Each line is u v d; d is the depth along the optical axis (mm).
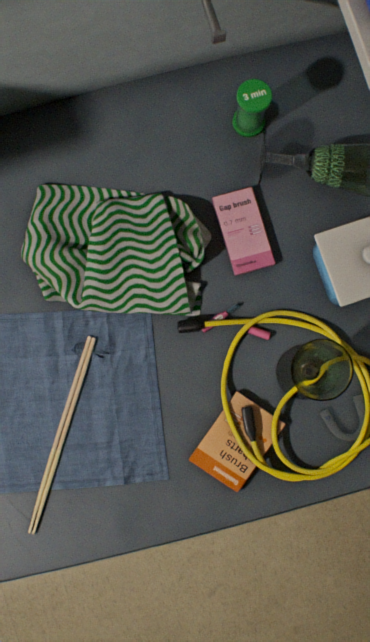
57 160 974
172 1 793
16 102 948
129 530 941
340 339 948
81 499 943
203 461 935
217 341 958
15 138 976
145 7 791
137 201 958
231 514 943
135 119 979
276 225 970
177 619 1693
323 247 902
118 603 1695
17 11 726
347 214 971
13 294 961
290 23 923
